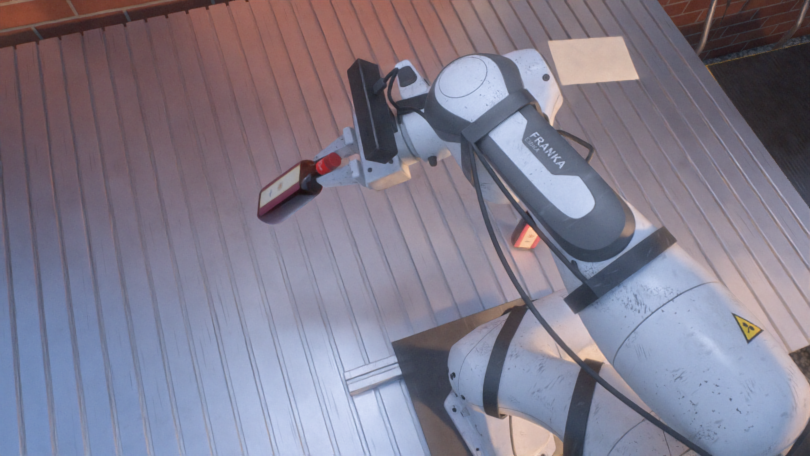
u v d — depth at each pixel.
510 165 0.484
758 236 1.276
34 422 1.021
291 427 1.043
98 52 1.388
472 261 1.208
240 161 1.280
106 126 1.298
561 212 0.451
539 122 0.489
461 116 0.518
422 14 1.507
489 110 0.501
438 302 1.164
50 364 1.066
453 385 0.713
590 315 0.461
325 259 1.190
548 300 0.738
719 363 0.389
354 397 1.073
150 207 1.217
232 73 1.385
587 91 1.427
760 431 0.373
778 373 0.381
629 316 0.432
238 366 1.085
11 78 1.340
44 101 1.332
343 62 1.420
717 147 1.376
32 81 1.339
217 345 1.100
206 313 1.125
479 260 1.210
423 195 1.270
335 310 1.144
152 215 1.210
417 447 1.042
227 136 1.306
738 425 0.376
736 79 1.847
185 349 1.093
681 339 0.405
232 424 1.040
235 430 1.035
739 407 0.377
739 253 1.255
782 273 1.240
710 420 0.387
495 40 1.483
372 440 1.042
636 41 1.511
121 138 1.288
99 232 1.186
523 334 0.695
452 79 0.529
